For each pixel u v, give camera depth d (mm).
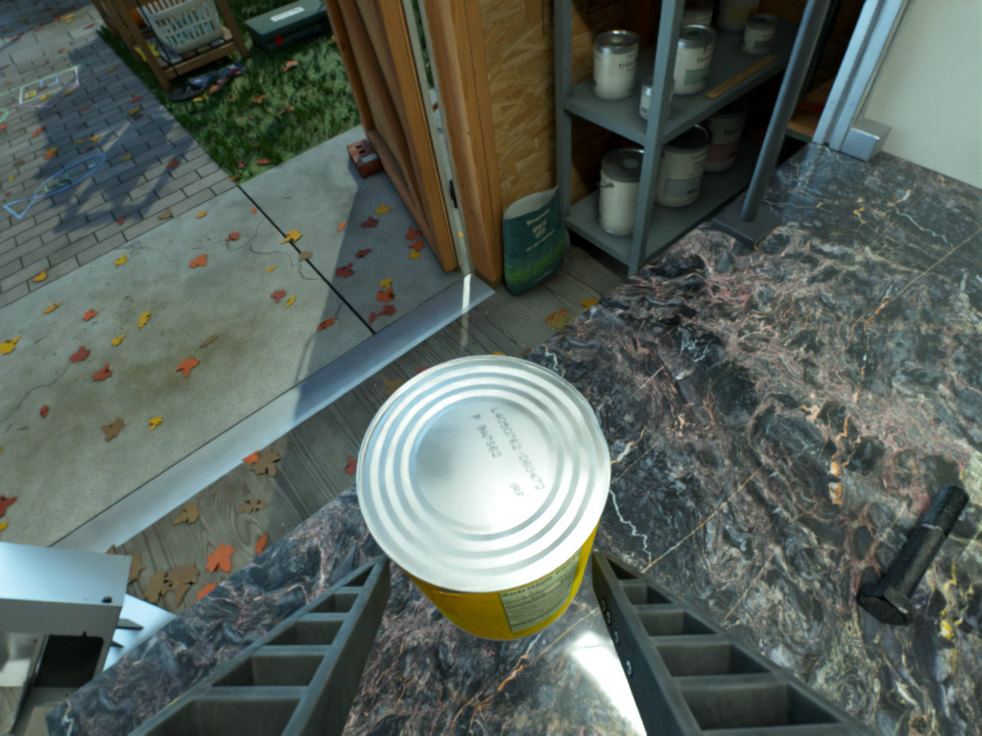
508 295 1662
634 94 1306
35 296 1959
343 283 1787
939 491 419
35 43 3847
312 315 1713
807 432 475
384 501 152
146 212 2209
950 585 387
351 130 2406
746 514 438
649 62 1397
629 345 557
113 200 2304
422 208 1682
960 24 563
